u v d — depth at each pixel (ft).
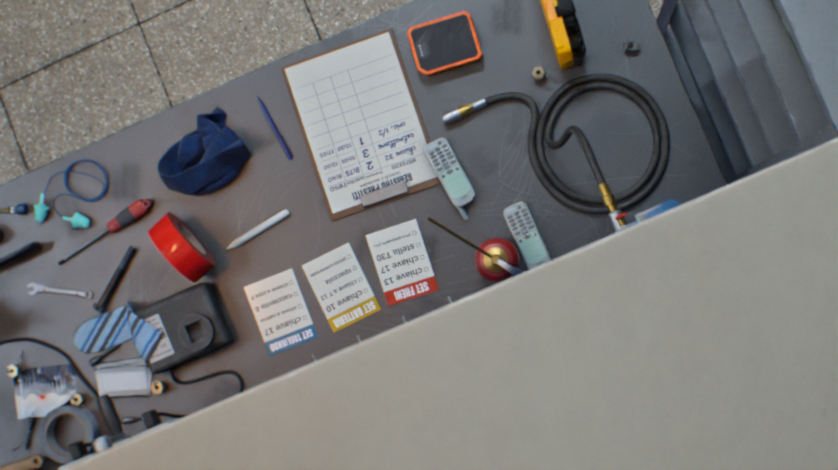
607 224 9.750
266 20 12.430
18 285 9.742
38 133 12.405
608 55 9.783
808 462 4.607
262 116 9.774
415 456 4.609
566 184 9.758
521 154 9.764
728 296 4.623
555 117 9.729
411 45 9.685
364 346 4.620
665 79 9.778
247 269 9.744
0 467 9.706
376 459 4.609
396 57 9.767
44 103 12.413
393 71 9.764
